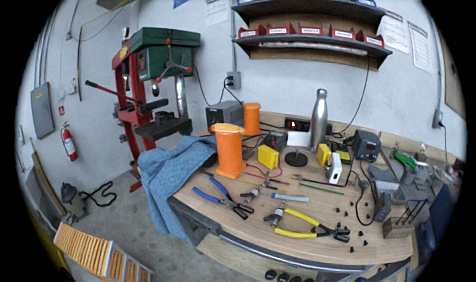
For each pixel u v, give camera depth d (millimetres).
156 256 783
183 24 917
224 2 698
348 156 468
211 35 857
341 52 536
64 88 729
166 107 1390
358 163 460
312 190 376
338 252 186
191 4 803
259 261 690
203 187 414
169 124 830
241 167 471
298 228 269
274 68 768
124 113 1081
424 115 331
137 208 1241
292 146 630
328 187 375
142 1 1017
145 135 722
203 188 410
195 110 1191
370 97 547
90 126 1244
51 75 445
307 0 385
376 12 238
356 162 468
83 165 1158
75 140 1029
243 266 661
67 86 759
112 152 1623
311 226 267
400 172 340
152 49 603
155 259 753
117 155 1707
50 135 611
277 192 386
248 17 670
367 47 356
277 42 595
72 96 887
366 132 497
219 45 864
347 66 559
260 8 539
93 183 1301
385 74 445
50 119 572
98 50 1040
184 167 439
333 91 653
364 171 409
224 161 438
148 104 946
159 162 442
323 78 656
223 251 768
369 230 202
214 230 284
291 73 733
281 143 594
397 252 99
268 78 809
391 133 525
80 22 518
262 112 887
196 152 475
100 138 1417
